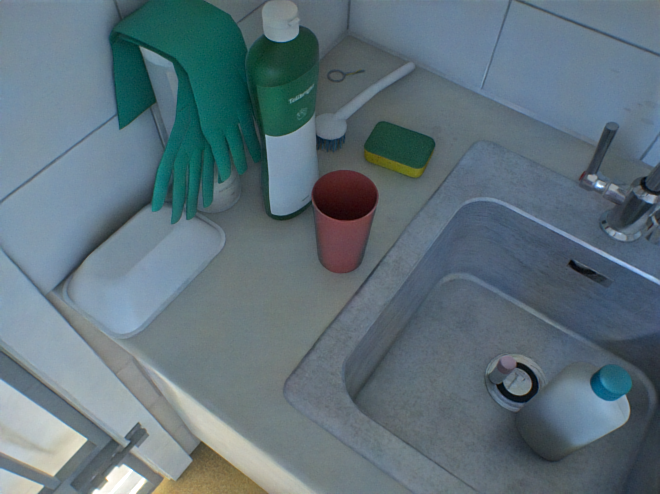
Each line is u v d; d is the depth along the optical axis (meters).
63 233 0.615
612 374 0.554
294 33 0.503
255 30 0.716
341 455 0.557
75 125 0.552
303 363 0.604
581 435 0.618
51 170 0.556
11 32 0.449
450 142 0.792
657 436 0.705
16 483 0.958
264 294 0.654
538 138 0.800
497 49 0.783
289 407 0.582
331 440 0.564
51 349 0.689
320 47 0.876
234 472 1.376
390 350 0.799
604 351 0.805
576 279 0.747
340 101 0.833
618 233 0.697
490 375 0.774
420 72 0.872
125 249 0.622
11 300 0.589
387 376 0.780
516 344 0.810
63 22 0.483
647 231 0.451
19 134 0.504
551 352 0.804
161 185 0.549
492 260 0.819
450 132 0.803
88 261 0.614
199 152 0.580
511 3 0.724
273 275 0.668
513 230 0.754
